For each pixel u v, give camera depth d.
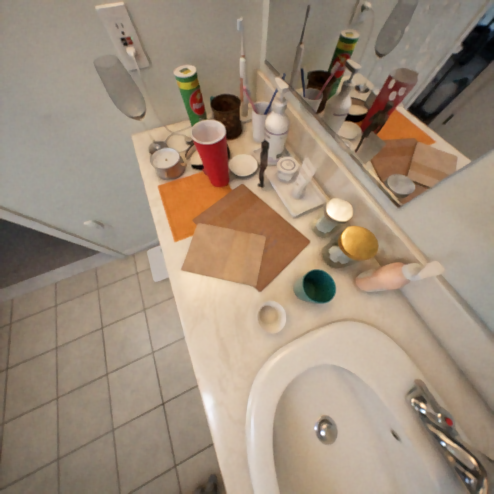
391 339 0.360
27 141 0.526
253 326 0.381
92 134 0.577
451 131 0.241
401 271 0.314
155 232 1.222
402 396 0.322
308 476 0.381
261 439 0.299
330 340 0.357
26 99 0.453
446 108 0.237
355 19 0.293
